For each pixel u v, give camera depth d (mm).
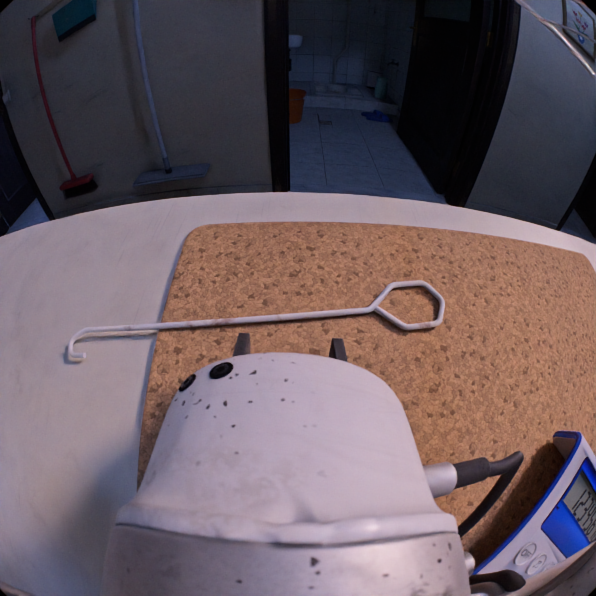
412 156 1734
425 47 1112
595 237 1438
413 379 120
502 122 877
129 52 651
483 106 871
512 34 440
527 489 80
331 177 1509
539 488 78
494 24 481
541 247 175
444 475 60
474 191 1265
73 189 1151
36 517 64
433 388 117
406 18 1390
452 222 187
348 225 175
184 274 153
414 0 1101
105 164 1132
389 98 2311
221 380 67
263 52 767
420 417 109
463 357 125
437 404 112
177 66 774
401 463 51
